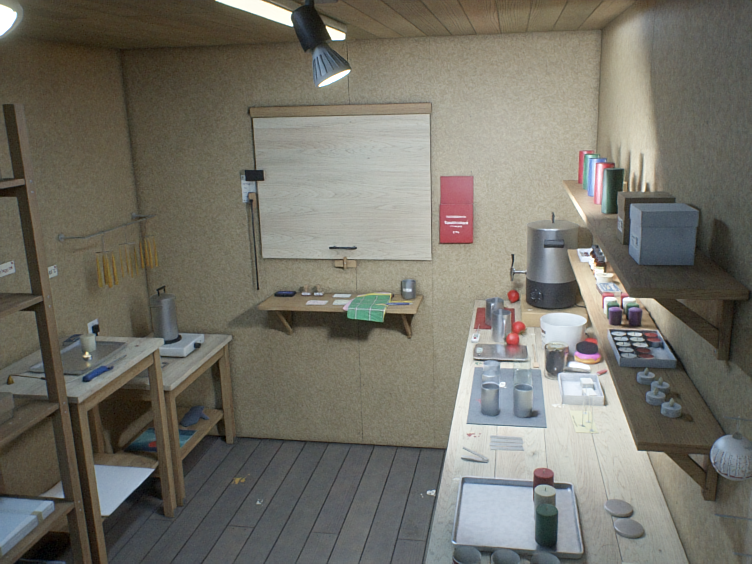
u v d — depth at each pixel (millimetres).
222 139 3698
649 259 1385
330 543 3111
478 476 1940
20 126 2238
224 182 3755
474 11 2502
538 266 3194
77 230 3337
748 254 1208
